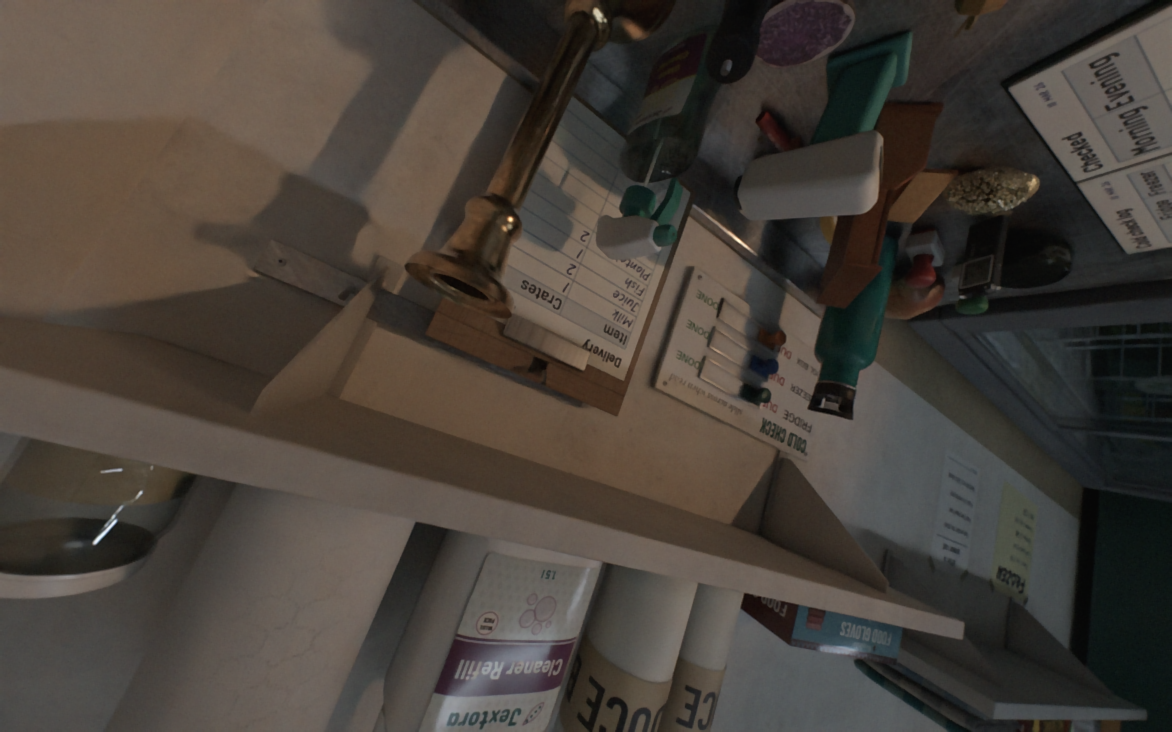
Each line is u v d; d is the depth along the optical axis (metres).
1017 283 0.454
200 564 0.199
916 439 0.809
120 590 0.272
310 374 0.241
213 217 0.299
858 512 0.703
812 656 0.632
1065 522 1.260
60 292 0.261
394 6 0.362
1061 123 0.324
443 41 0.382
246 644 0.186
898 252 0.540
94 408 0.134
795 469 0.574
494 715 0.249
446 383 0.376
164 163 0.287
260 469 0.155
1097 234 0.412
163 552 0.282
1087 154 0.338
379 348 0.350
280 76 0.320
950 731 0.527
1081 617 1.320
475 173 0.394
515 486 0.244
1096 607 1.224
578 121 0.404
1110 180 0.351
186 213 0.292
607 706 0.294
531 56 0.401
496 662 0.249
